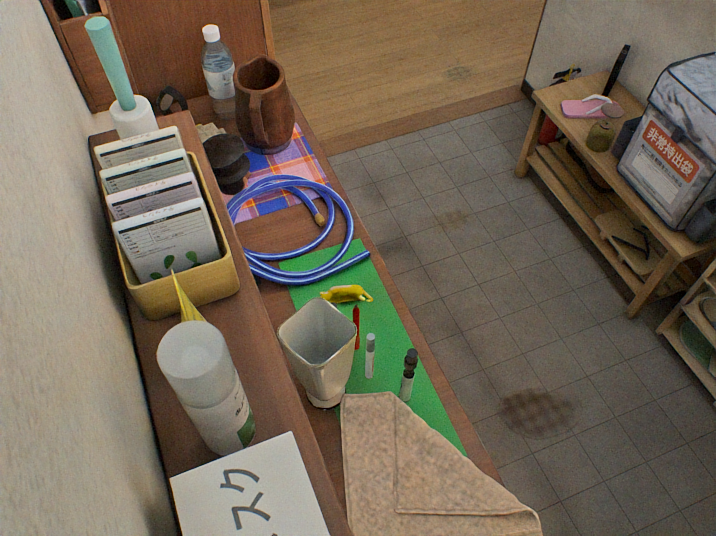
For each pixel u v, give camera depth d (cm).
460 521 90.0
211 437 49.1
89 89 88.4
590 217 248.7
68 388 34.2
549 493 186.1
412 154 270.5
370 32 323.2
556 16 254.1
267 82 130.6
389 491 92.4
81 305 44.0
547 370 209.7
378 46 316.1
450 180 261.2
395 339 107.8
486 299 226.5
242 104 124.4
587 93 227.8
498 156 269.3
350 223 121.7
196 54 139.1
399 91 295.3
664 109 175.5
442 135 277.3
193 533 40.0
